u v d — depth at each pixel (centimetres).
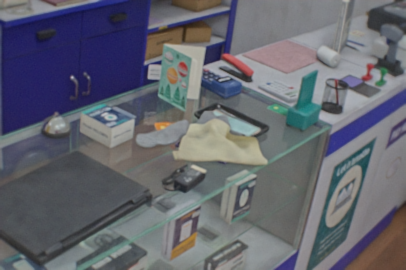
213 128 177.3
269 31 409.4
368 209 275.0
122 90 351.5
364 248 296.1
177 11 393.0
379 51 263.2
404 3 306.7
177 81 194.0
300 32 394.5
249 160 170.4
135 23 337.7
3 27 270.0
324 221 232.2
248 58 243.0
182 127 180.1
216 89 207.9
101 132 169.7
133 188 148.6
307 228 220.6
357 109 213.7
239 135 178.7
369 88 231.8
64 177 148.7
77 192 144.0
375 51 264.5
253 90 216.5
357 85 229.7
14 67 284.2
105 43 325.9
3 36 272.0
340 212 243.4
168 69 195.6
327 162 209.9
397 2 320.5
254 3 410.2
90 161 156.7
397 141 269.6
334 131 203.9
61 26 297.1
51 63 301.7
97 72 329.9
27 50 286.4
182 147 171.6
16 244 125.7
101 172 152.9
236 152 171.1
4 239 128.1
